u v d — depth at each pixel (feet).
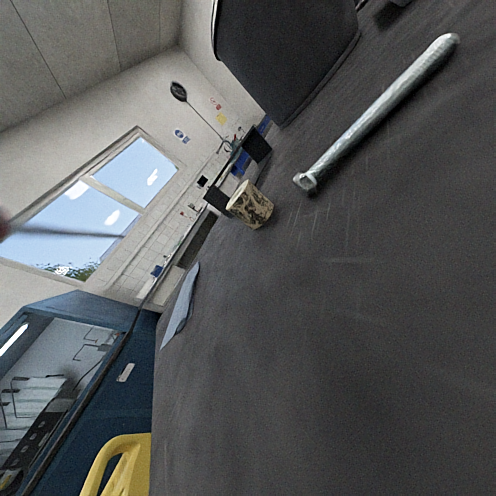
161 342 0.839
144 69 7.564
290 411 0.201
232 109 10.852
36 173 5.024
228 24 0.956
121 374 3.691
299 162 0.662
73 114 5.765
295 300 0.290
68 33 4.716
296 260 0.347
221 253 0.853
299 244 0.369
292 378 0.221
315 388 0.194
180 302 0.901
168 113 7.998
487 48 0.259
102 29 5.393
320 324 0.231
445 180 0.204
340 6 0.880
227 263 0.691
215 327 0.470
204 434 0.289
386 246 0.217
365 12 1.379
